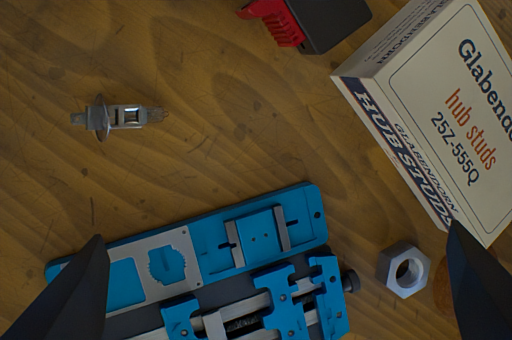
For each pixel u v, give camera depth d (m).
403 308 0.386
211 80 0.319
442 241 0.386
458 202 0.323
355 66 0.321
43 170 0.299
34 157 0.296
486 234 0.334
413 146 0.314
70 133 0.300
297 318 0.339
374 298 0.377
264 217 0.326
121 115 0.295
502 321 0.109
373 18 0.342
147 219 0.321
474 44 0.309
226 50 0.318
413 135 0.306
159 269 0.316
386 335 0.385
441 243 0.386
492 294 0.114
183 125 0.318
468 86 0.312
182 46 0.311
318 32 0.306
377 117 0.326
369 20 0.315
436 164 0.314
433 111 0.308
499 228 0.337
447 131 0.313
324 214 0.354
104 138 0.290
